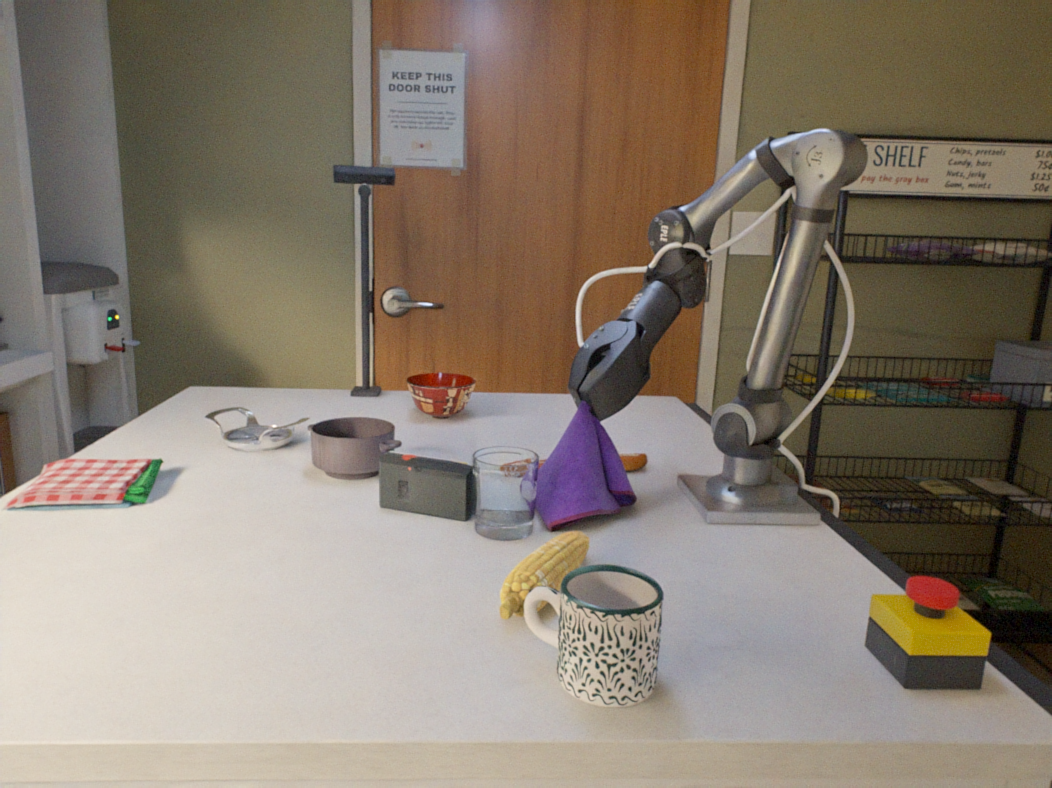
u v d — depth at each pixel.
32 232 1.613
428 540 0.924
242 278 2.061
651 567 0.870
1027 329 2.149
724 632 0.735
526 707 0.612
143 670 0.646
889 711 0.622
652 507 1.056
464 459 1.242
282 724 0.583
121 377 2.044
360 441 1.096
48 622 0.716
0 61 1.521
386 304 2.074
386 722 0.588
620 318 1.058
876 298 2.119
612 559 0.887
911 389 1.913
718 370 2.151
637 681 0.613
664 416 1.565
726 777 0.587
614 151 2.016
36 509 0.977
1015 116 2.024
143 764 0.564
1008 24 1.975
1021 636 2.352
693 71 1.978
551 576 0.762
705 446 1.359
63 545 0.880
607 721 0.598
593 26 1.949
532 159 2.015
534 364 2.133
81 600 0.758
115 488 1.000
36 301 1.633
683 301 1.078
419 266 2.067
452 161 2.009
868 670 0.679
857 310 2.125
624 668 0.606
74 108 1.930
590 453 0.983
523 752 0.575
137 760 0.563
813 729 0.597
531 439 1.369
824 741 0.584
